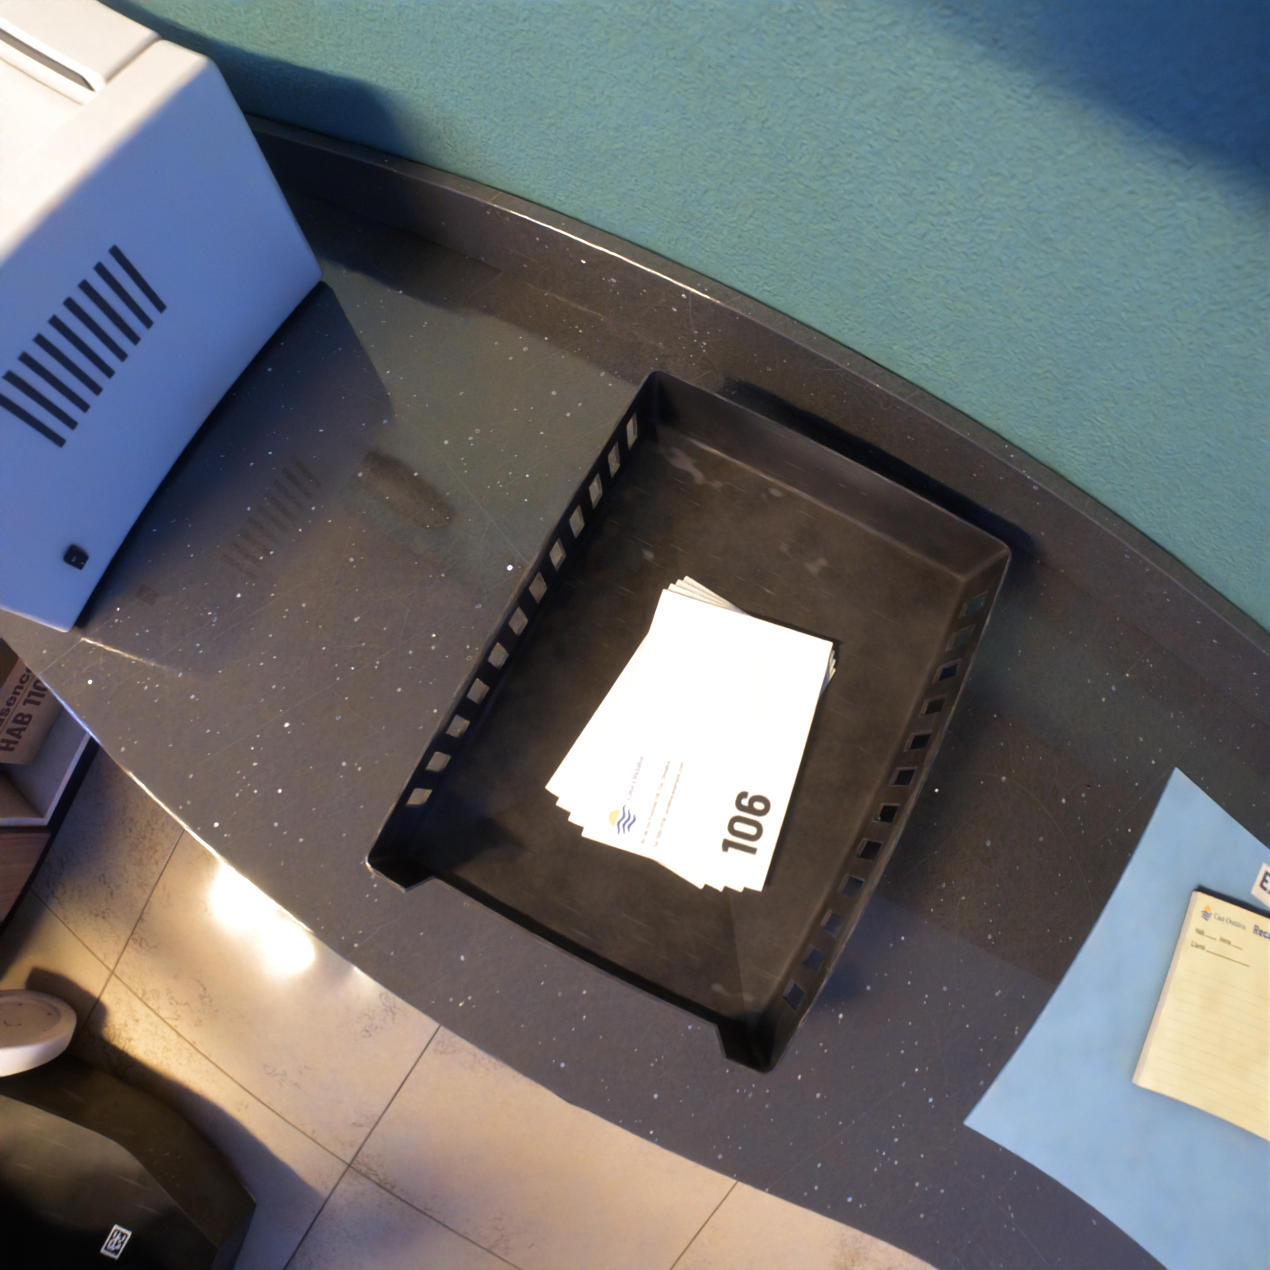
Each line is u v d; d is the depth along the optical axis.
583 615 0.477
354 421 0.515
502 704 0.462
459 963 0.425
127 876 1.166
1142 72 0.199
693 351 0.516
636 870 0.438
